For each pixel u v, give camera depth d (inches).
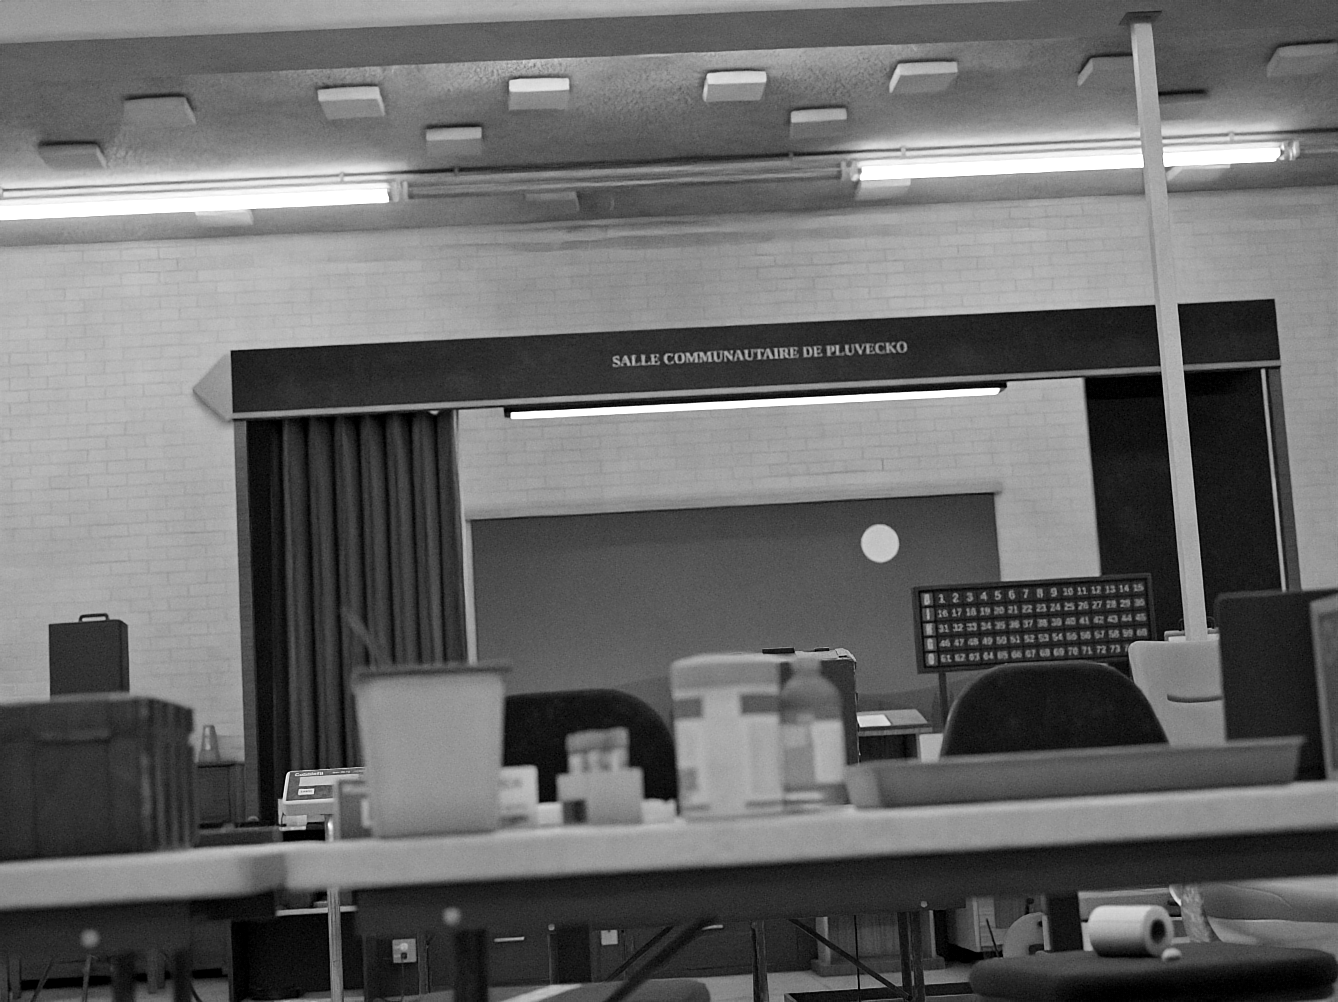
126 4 292.43
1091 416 433.64
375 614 412.33
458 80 411.31
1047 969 130.26
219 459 502.29
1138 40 306.50
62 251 507.33
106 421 502.43
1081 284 516.03
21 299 505.44
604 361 418.77
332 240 510.24
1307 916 173.60
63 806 92.58
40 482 499.94
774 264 513.70
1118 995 125.68
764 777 92.54
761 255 513.87
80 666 380.18
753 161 474.37
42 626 495.58
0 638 494.85
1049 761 93.55
